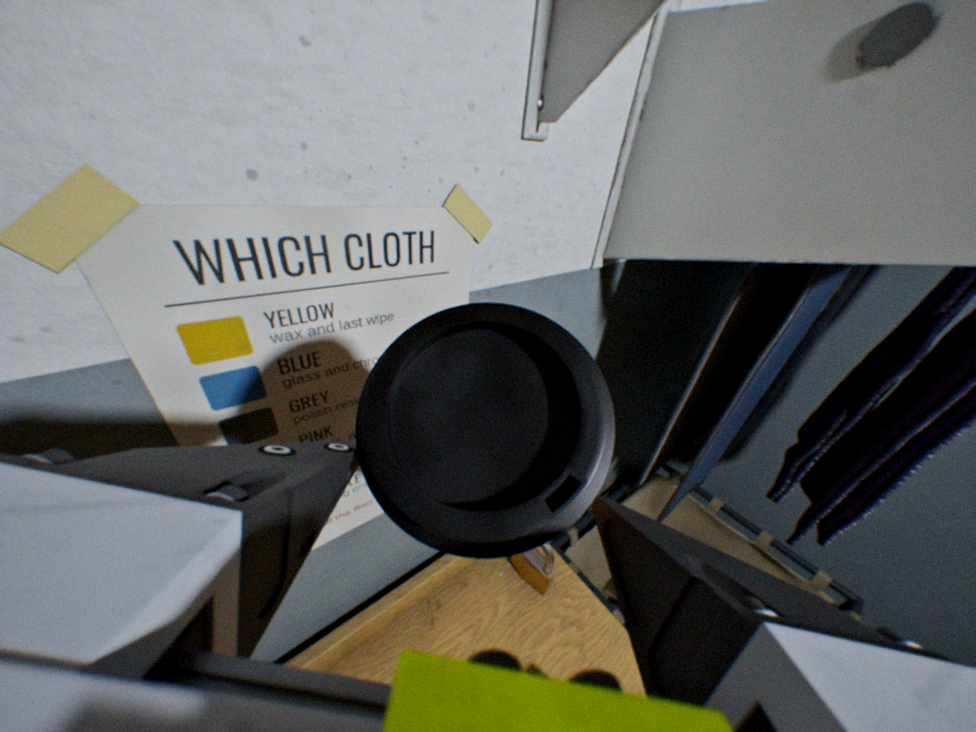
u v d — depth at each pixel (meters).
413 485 0.092
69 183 0.135
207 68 0.143
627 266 0.421
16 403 0.158
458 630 0.439
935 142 0.191
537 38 0.216
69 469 0.052
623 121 0.300
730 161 0.263
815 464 0.480
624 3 0.181
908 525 0.672
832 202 0.227
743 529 0.928
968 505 0.605
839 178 0.222
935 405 0.342
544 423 0.104
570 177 0.294
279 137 0.167
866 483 0.420
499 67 0.214
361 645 0.416
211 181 0.160
